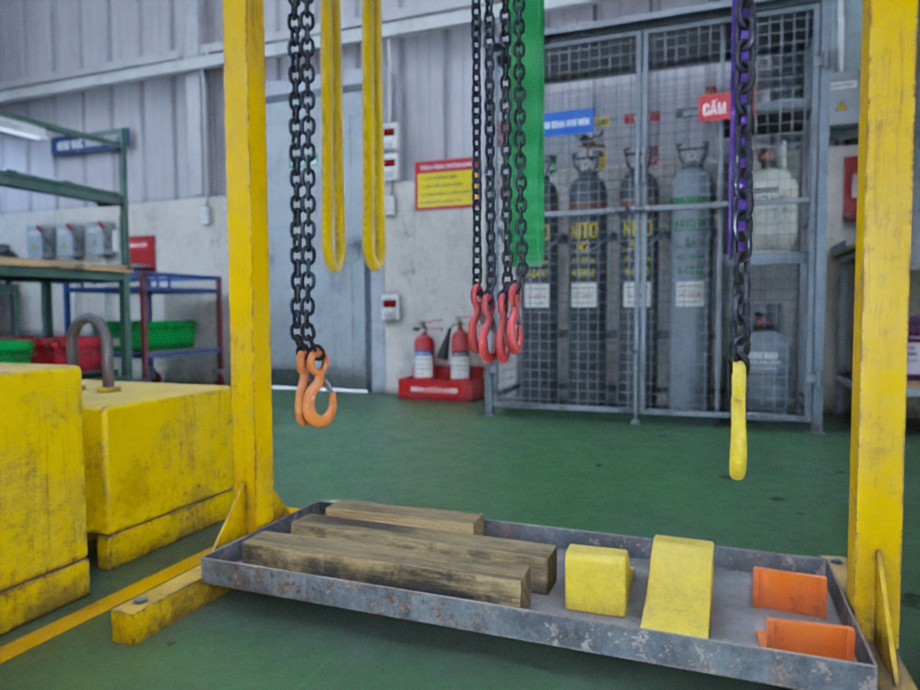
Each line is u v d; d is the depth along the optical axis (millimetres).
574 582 1112
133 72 5087
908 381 2985
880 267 976
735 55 965
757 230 3224
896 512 984
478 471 2306
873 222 976
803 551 1532
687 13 3079
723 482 2144
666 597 1085
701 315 3483
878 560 986
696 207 3106
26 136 3783
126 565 1466
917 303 3389
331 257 1422
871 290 981
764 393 3246
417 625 1181
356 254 4531
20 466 1176
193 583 1240
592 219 3651
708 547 1135
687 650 937
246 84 1357
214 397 1737
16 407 1168
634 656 964
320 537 1347
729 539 1614
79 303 5481
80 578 1292
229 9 1362
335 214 1461
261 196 1403
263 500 1424
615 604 1092
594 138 4105
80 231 5387
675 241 3525
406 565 1143
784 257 3045
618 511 1842
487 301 1113
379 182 1419
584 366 3700
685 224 3136
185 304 5084
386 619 1204
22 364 1309
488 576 1093
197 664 1054
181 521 1631
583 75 3855
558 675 1017
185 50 4967
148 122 5335
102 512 1431
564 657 1070
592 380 3699
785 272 3598
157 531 1559
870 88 969
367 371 4548
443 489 2076
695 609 1054
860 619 1008
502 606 1034
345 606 1136
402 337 4440
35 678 1015
